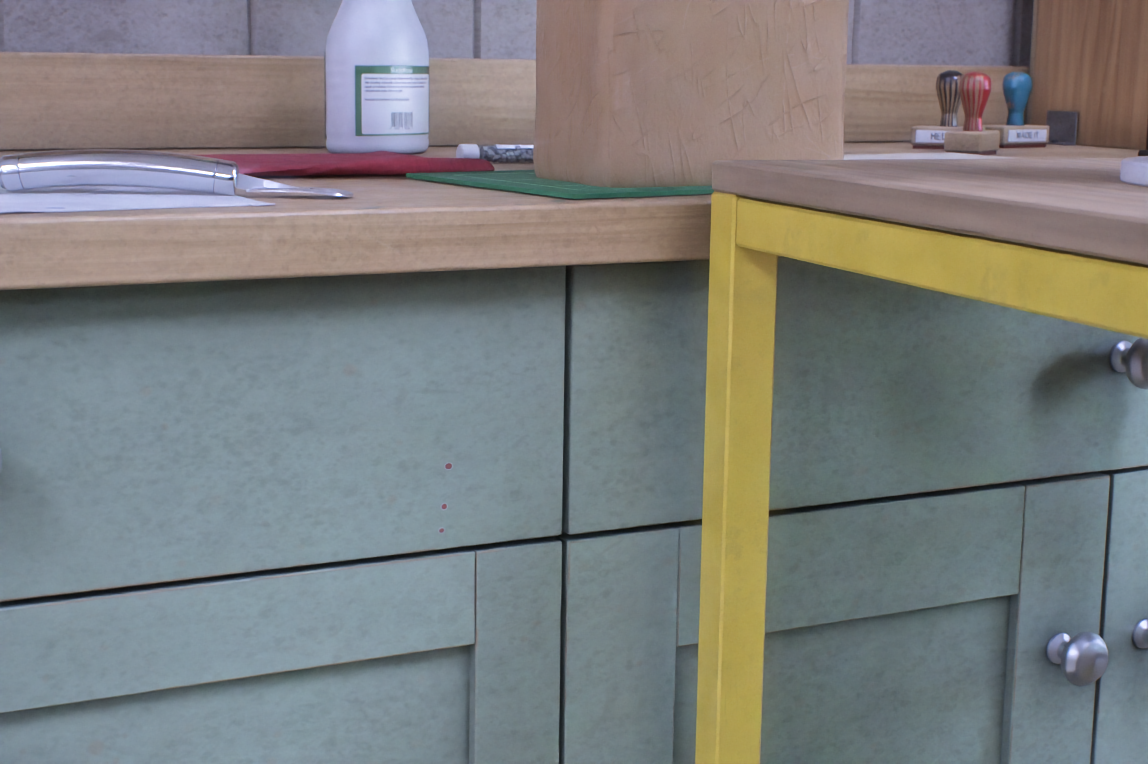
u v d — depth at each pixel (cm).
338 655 93.1
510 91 148.1
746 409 94.8
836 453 105.6
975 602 113.5
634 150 99.2
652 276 97.9
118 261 82.4
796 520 105.1
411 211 88.6
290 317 88.9
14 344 83.0
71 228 81.1
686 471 101.0
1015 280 70.6
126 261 82.5
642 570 100.8
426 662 96.4
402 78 132.0
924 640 112.1
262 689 92.3
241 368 88.2
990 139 145.7
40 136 131.5
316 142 141.2
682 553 101.8
